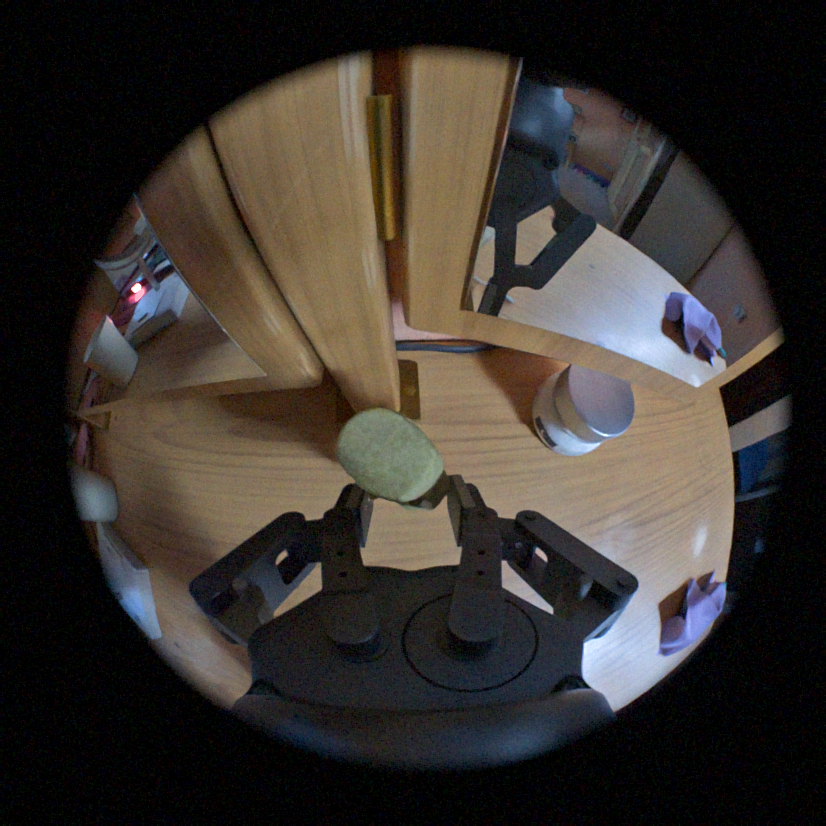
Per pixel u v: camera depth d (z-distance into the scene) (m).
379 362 0.115
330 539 0.074
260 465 0.174
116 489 0.143
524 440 0.189
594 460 0.186
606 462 0.185
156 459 0.165
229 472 0.170
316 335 0.091
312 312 0.078
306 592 0.147
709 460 0.188
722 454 0.191
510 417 0.194
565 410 0.150
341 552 0.069
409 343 0.211
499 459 0.184
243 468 0.172
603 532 0.167
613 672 0.114
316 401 0.191
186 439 0.174
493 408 0.195
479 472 0.180
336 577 0.058
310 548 0.089
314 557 0.090
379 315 0.086
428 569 0.072
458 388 0.199
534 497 0.176
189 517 0.153
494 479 0.179
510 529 0.096
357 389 0.141
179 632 0.103
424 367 0.203
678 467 0.185
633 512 0.172
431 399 0.195
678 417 0.202
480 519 0.097
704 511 0.168
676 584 0.144
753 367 0.256
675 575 0.148
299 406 0.189
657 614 0.134
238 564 0.059
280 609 0.140
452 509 0.127
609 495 0.177
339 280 0.067
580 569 0.063
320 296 0.072
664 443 0.192
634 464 0.185
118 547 0.102
